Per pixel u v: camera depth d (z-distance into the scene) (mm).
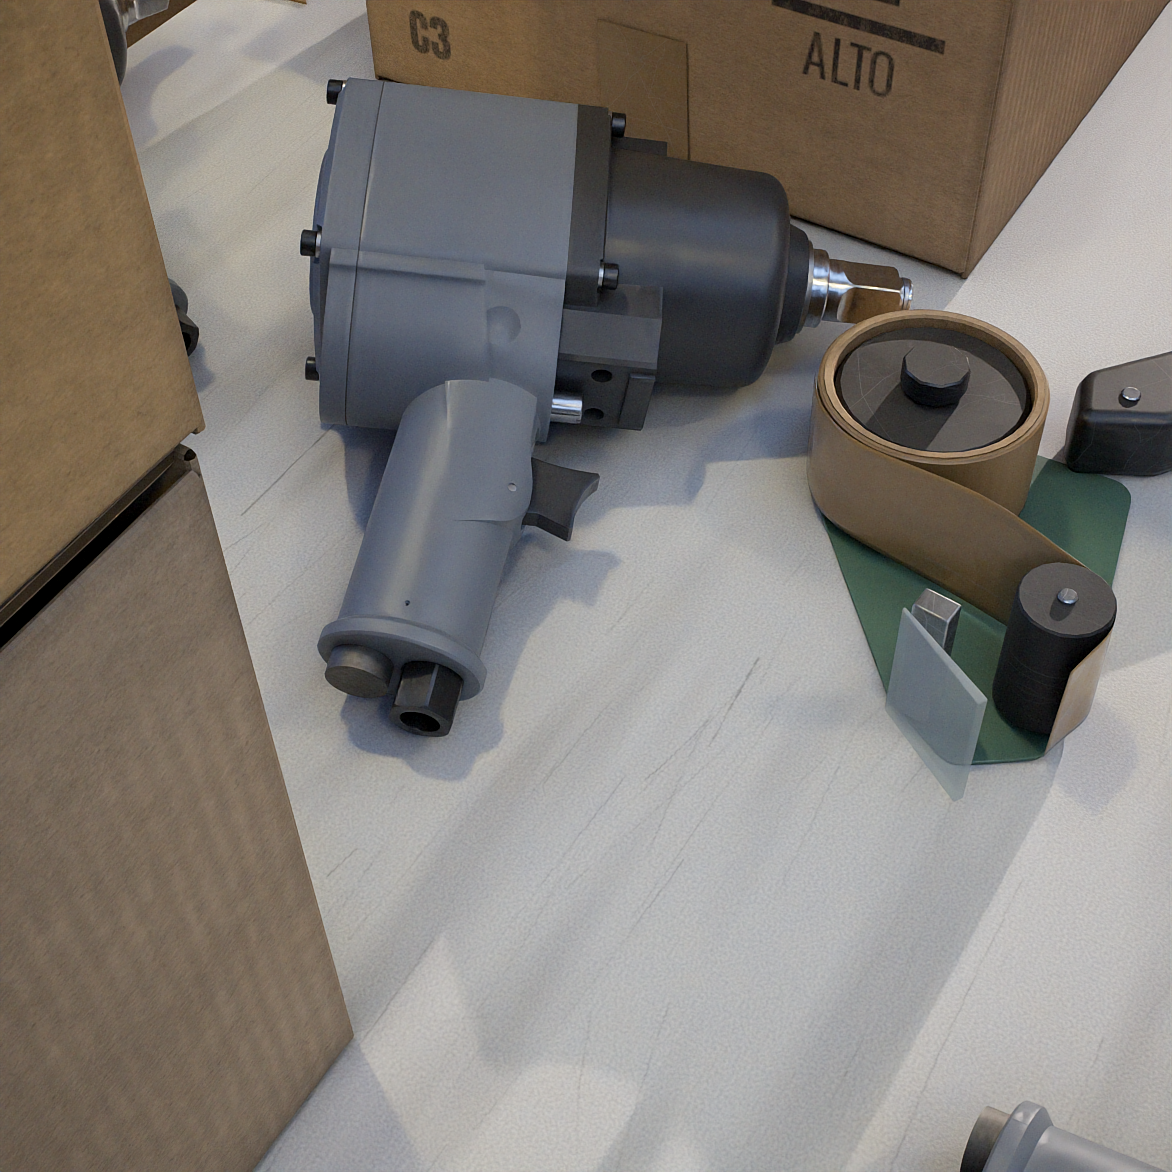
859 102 745
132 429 323
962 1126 516
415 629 591
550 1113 522
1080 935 558
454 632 601
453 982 552
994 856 579
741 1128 517
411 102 678
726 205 674
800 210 804
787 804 595
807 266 695
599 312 659
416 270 642
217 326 773
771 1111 520
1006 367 662
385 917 569
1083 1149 466
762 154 794
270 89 901
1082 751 607
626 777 604
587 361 659
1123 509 682
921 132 738
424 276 643
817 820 590
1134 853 578
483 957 558
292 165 855
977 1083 525
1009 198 791
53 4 264
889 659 634
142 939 397
